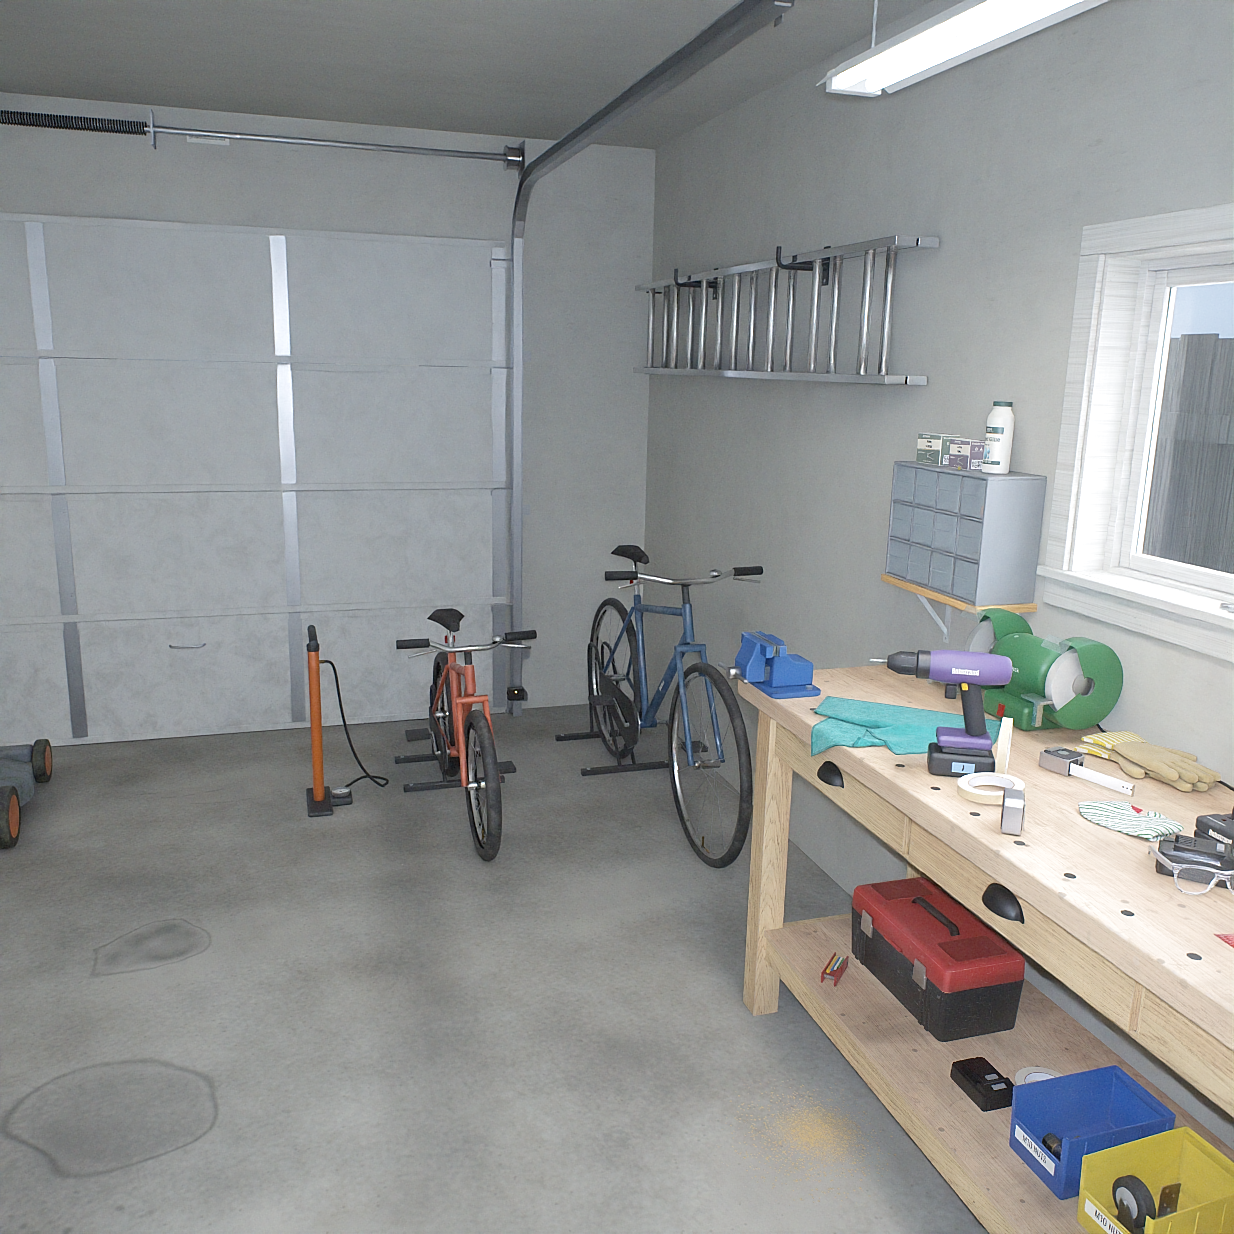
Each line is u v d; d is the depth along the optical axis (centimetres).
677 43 326.5
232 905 331.7
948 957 231.4
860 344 302.3
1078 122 235.2
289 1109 242.4
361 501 477.4
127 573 454.8
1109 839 178.9
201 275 438.7
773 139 375.2
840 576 344.1
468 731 377.4
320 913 328.2
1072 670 221.5
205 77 379.9
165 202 433.4
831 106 336.2
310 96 403.9
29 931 314.1
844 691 257.7
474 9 299.5
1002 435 249.0
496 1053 263.8
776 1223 213.4
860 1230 212.2
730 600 429.3
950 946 235.5
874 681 266.6
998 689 242.9
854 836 343.1
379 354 466.2
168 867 355.2
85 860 358.7
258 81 383.7
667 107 407.8
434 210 464.8
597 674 535.0
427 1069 257.2
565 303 490.4
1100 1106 206.2
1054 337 245.5
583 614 525.9
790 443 373.3
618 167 484.3
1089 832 181.5
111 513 447.9
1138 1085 200.0
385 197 457.7
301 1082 251.5
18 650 448.6
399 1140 233.6
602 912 332.8
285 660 482.6
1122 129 223.3
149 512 452.2
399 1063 259.1
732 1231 211.2
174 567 459.9
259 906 331.5
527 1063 260.3
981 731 203.2
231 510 461.9
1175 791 200.4
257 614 474.0
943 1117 208.4
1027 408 255.3
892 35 302.3
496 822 342.6
